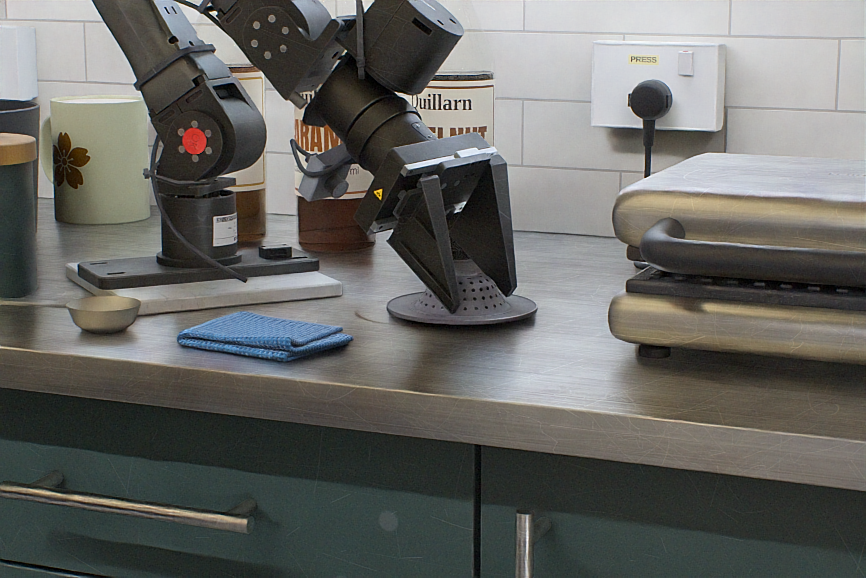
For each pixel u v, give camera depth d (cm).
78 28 184.4
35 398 124.8
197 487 120.8
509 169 168.3
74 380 118.3
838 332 110.0
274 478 118.2
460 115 148.8
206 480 120.4
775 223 110.3
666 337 114.6
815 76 155.2
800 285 114.0
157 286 135.3
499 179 130.1
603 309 132.9
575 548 110.3
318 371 113.3
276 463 117.9
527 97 166.2
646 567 108.7
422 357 117.2
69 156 171.6
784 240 110.3
